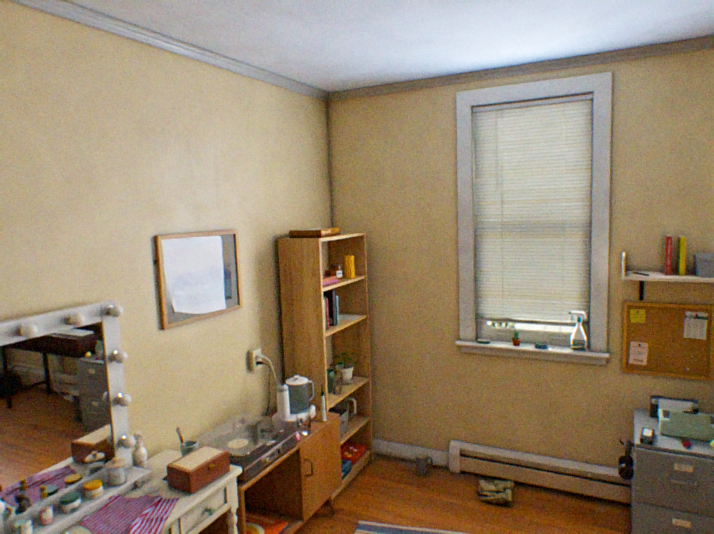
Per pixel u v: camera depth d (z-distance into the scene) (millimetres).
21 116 1856
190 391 2615
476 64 3063
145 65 2329
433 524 3022
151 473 2215
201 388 2683
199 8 2065
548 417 3324
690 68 2770
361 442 3819
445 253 3494
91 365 2033
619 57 2899
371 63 2959
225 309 2802
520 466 3442
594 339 3131
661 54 2815
